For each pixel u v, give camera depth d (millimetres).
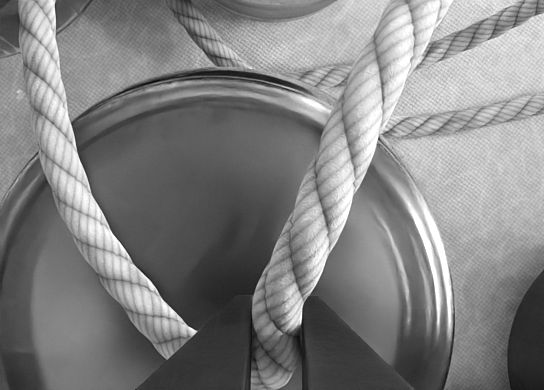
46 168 170
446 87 303
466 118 296
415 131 296
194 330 162
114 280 168
